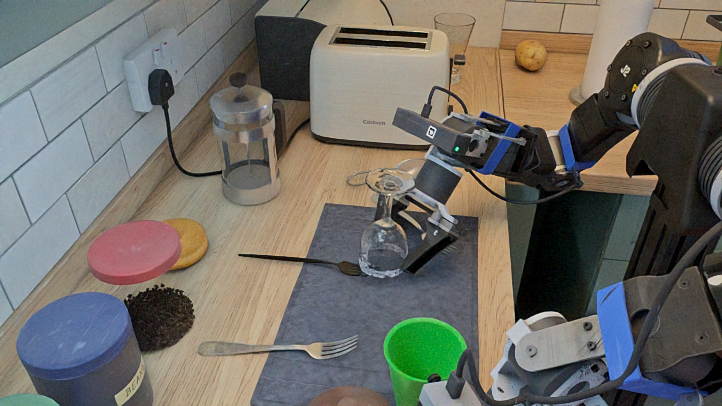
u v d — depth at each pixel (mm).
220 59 1283
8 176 690
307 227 939
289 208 981
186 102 1134
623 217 1141
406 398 601
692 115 599
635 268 784
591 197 1332
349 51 1046
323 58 1061
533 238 1911
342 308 788
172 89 973
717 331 347
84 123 818
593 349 393
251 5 1446
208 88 1233
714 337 347
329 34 1113
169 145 1011
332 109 1108
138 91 923
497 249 896
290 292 818
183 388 687
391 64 1042
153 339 725
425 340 641
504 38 1559
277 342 740
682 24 1477
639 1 1146
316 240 906
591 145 859
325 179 1053
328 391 539
